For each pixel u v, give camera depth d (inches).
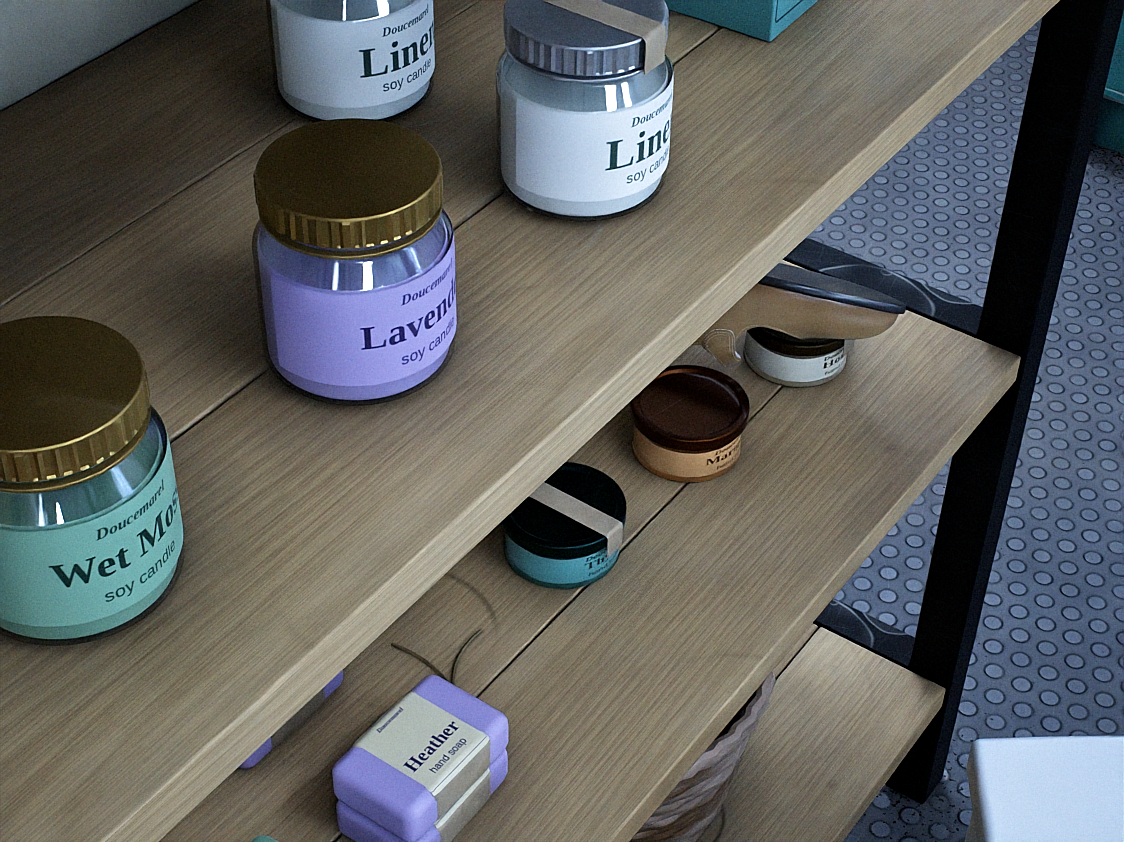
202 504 29.12
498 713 40.64
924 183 97.29
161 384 31.26
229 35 39.96
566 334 32.48
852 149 37.07
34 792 24.92
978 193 96.69
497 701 43.76
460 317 32.79
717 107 38.15
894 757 60.86
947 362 53.50
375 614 27.96
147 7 40.00
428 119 37.58
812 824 58.78
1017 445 57.28
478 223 34.93
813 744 61.18
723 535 48.05
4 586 25.92
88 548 25.60
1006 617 74.26
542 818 41.27
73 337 26.24
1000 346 54.17
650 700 43.87
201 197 35.38
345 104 36.72
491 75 38.91
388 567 28.17
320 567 28.15
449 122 37.51
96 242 34.28
